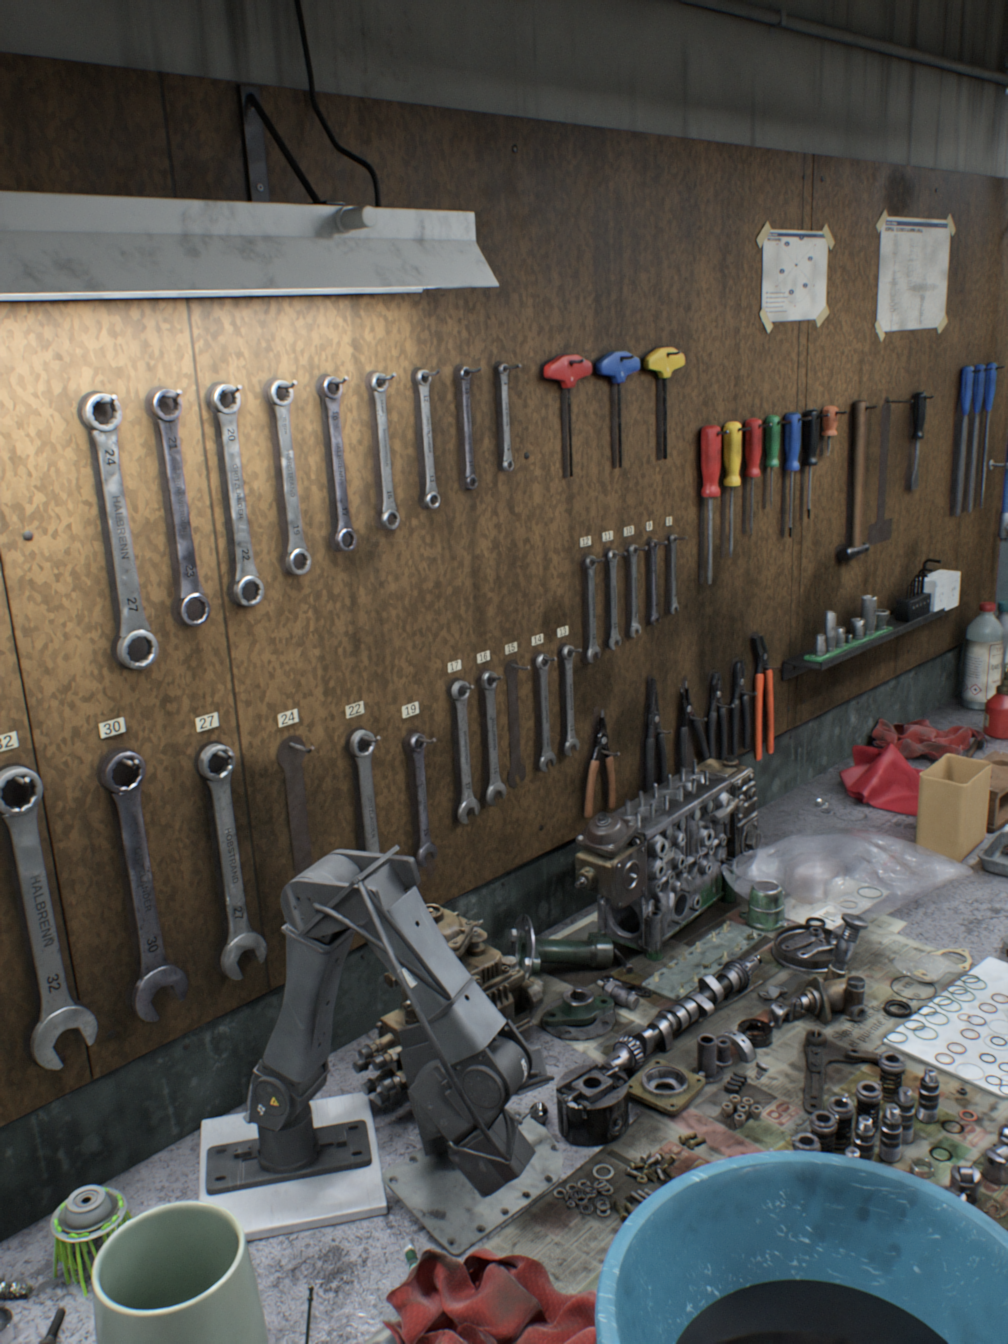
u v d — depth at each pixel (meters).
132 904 1.301
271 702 1.390
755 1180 1.084
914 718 2.750
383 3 1.368
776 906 1.838
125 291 0.995
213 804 1.343
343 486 1.390
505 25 1.506
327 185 1.318
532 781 1.762
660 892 1.796
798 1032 1.584
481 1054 1.150
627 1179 1.329
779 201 1.954
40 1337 1.155
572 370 1.637
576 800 1.848
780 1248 1.081
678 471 1.886
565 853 1.880
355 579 1.448
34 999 1.236
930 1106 1.390
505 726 1.696
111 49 1.152
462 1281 1.176
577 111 1.627
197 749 1.327
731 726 2.121
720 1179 1.076
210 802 1.351
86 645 1.208
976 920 1.852
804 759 2.398
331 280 1.148
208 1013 1.405
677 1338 1.021
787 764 2.351
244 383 1.287
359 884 1.130
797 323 2.059
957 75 2.383
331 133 1.269
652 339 1.779
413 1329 1.101
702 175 1.795
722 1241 1.071
